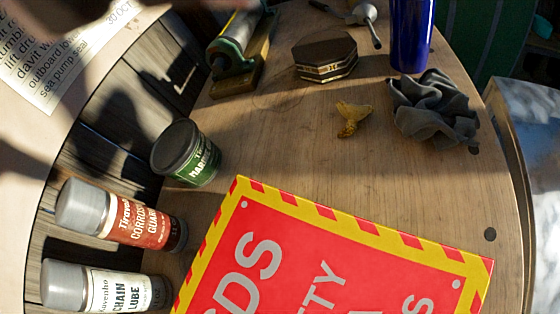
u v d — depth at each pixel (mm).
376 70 331
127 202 227
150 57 435
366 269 163
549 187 168
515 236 145
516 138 232
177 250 299
